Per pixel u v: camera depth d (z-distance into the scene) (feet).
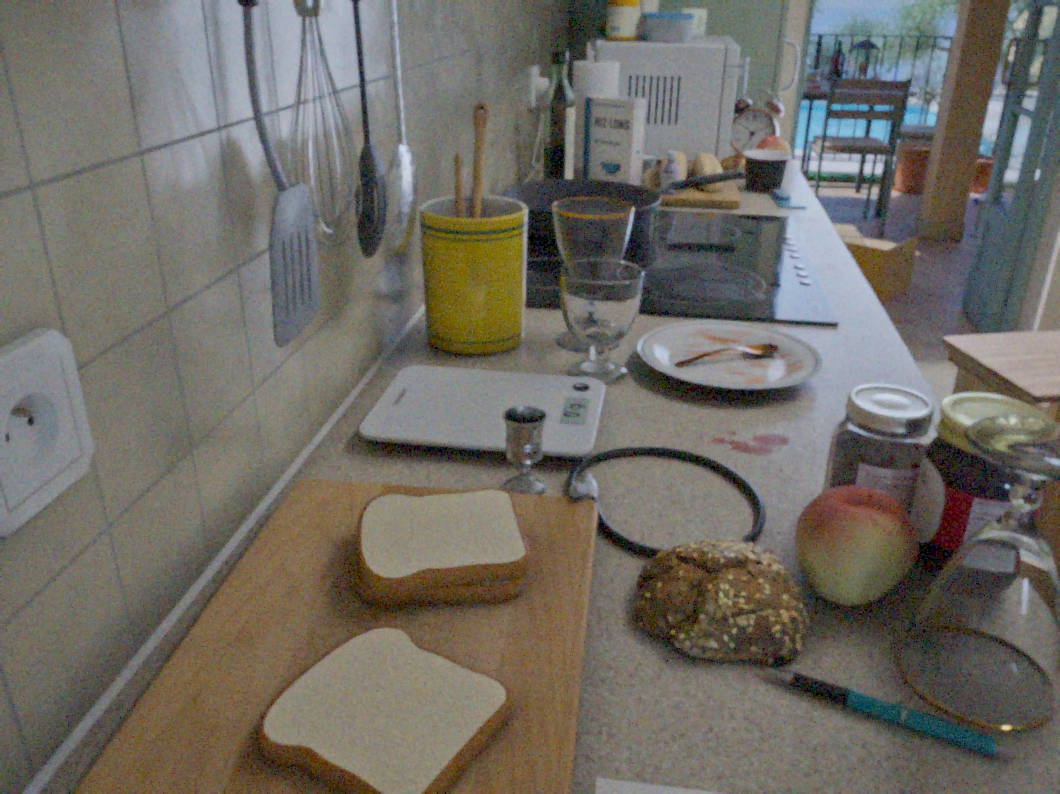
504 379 3.094
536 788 1.511
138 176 1.758
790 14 9.749
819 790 1.604
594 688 1.829
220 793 1.494
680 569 1.998
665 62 6.759
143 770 1.535
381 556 1.966
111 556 1.765
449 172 4.213
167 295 1.894
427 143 3.800
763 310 3.903
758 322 3.822
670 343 3.480
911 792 1.603
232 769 1.540
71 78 1.543
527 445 2.429
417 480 2.580
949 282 14.446
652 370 3.334
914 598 2.111
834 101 16.254
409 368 3.171
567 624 1.898
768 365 3.330
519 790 1.507
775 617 1.910
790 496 2.525
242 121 2.163
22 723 1.543
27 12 1.428
